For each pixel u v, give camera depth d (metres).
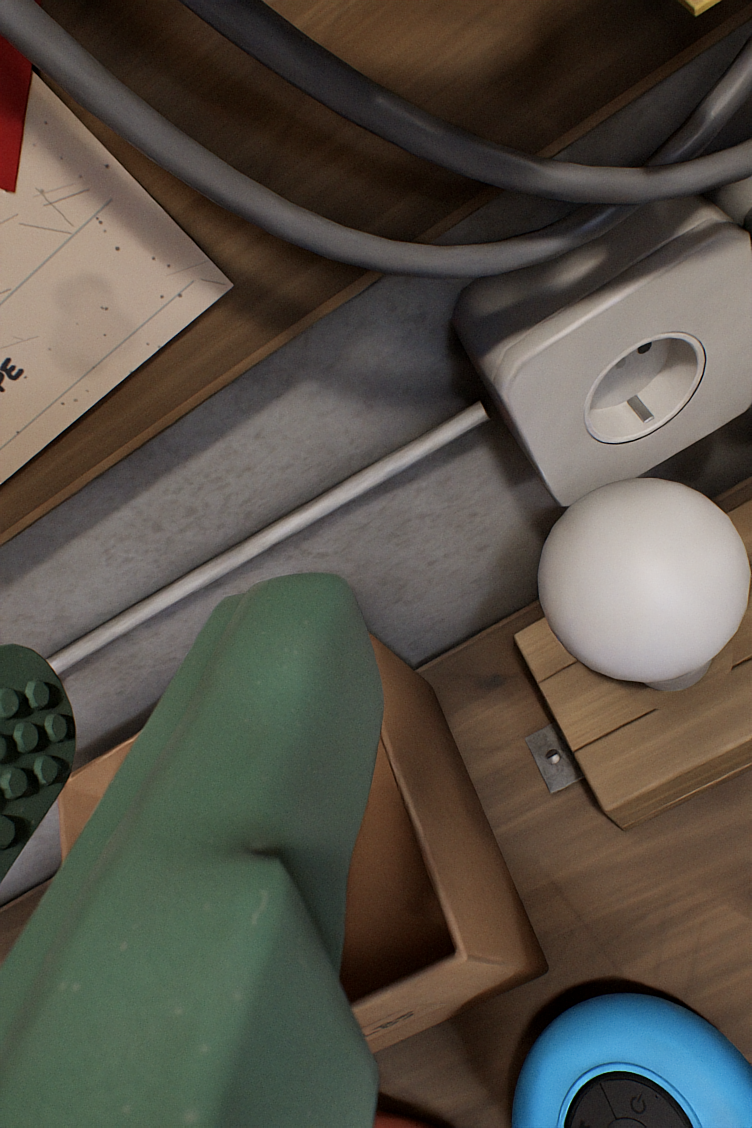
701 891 0.316
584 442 0.265
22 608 0.304
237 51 0.169
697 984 0.303
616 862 0.336
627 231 0.231
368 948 0.366
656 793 0.306
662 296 0.226
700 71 0.223
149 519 0.289
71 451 0.234
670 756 0.301
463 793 0.355
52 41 0.128
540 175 0.164
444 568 0.371
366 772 0.063
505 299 0.243
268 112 0.180
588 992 0.319
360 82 0.140
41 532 0.278
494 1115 0.315
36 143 0.169
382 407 0.283
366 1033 0.298
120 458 0.242
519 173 0.162
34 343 0.203
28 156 0.170
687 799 0.328
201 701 0.053
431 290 0.252
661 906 0.320
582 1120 0.253
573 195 0.170
